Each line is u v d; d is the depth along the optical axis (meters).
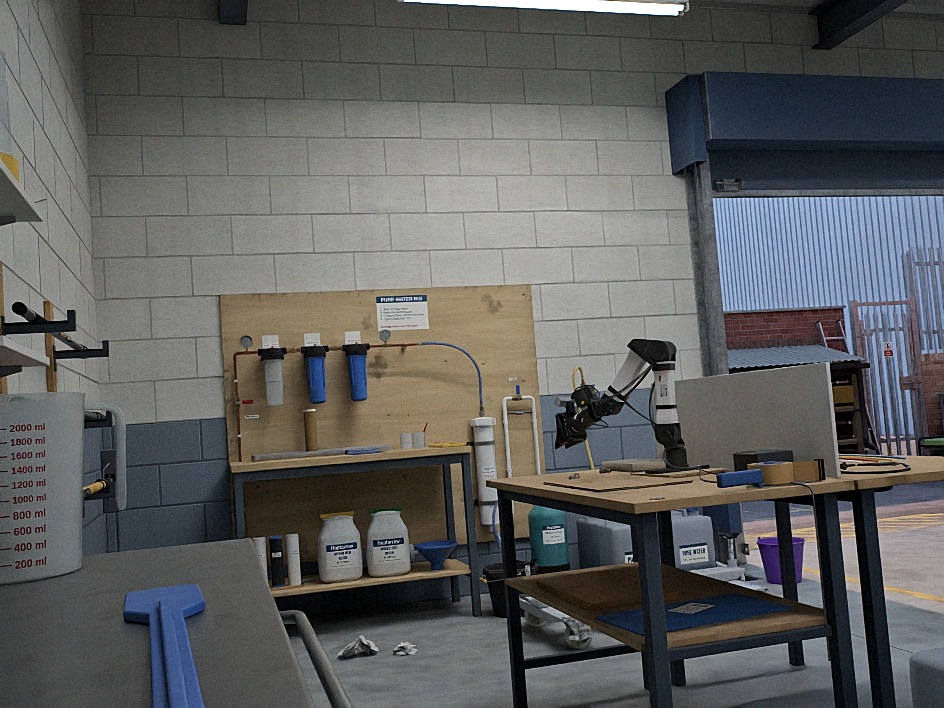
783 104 5.713
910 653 3.511
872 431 11.555
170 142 5.065
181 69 5.114
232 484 4.903
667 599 2.638
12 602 0.766
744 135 5.620
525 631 4.330
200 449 4.974
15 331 2.523
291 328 5.137
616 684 3.398
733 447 2.849
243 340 4.960
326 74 5.332
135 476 4.873
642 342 2.874
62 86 4.114
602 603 2.576
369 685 3.627
